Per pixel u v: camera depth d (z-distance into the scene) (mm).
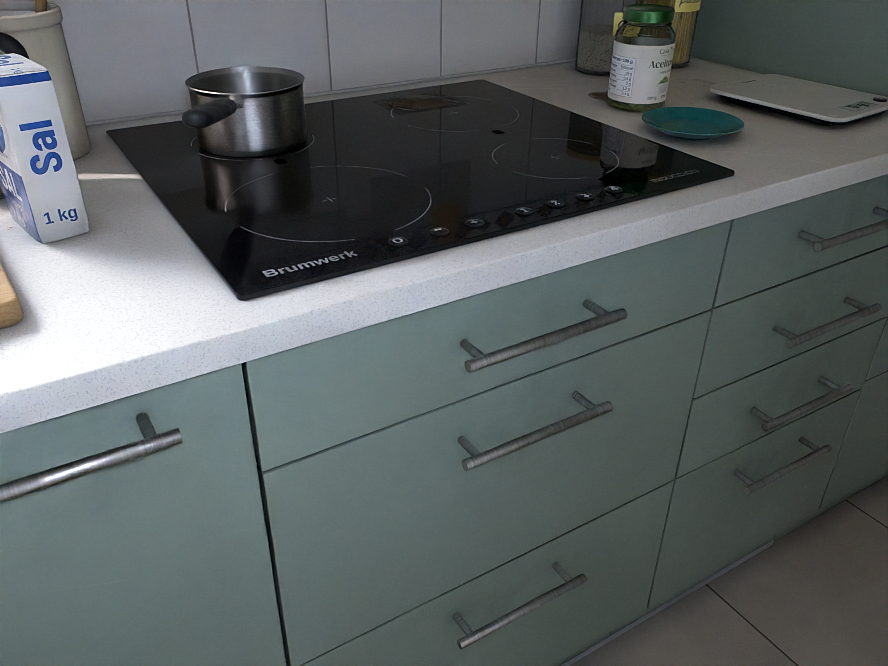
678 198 819
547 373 853
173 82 1062
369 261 667
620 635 1400
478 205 781
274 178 843
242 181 834
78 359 541
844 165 916
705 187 848
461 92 1178
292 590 790
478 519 906
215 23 1057
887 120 1079
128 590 678
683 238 873
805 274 1060
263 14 1085
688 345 978
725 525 1280
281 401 674
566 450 939
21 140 657
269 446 689
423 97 1146
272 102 881
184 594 714
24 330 574
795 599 1475
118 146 933
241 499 700
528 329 803
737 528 1311
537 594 1056
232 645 779
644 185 835
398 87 1225
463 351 766
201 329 577
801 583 1508
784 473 1205
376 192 810
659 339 938
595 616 1178
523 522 959
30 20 812
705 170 878
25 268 662
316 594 813
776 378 1143
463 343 754
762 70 1325
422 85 1238
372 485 783
